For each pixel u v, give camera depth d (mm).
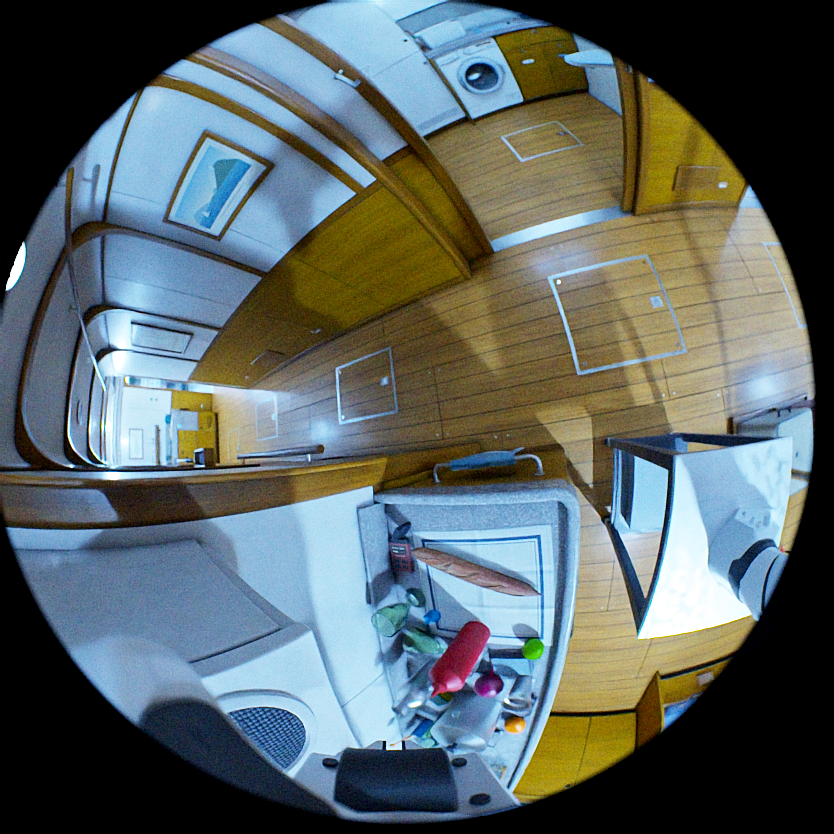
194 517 300
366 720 397
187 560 210
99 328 991
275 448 2757
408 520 630
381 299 1705
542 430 1255
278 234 959
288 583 408
